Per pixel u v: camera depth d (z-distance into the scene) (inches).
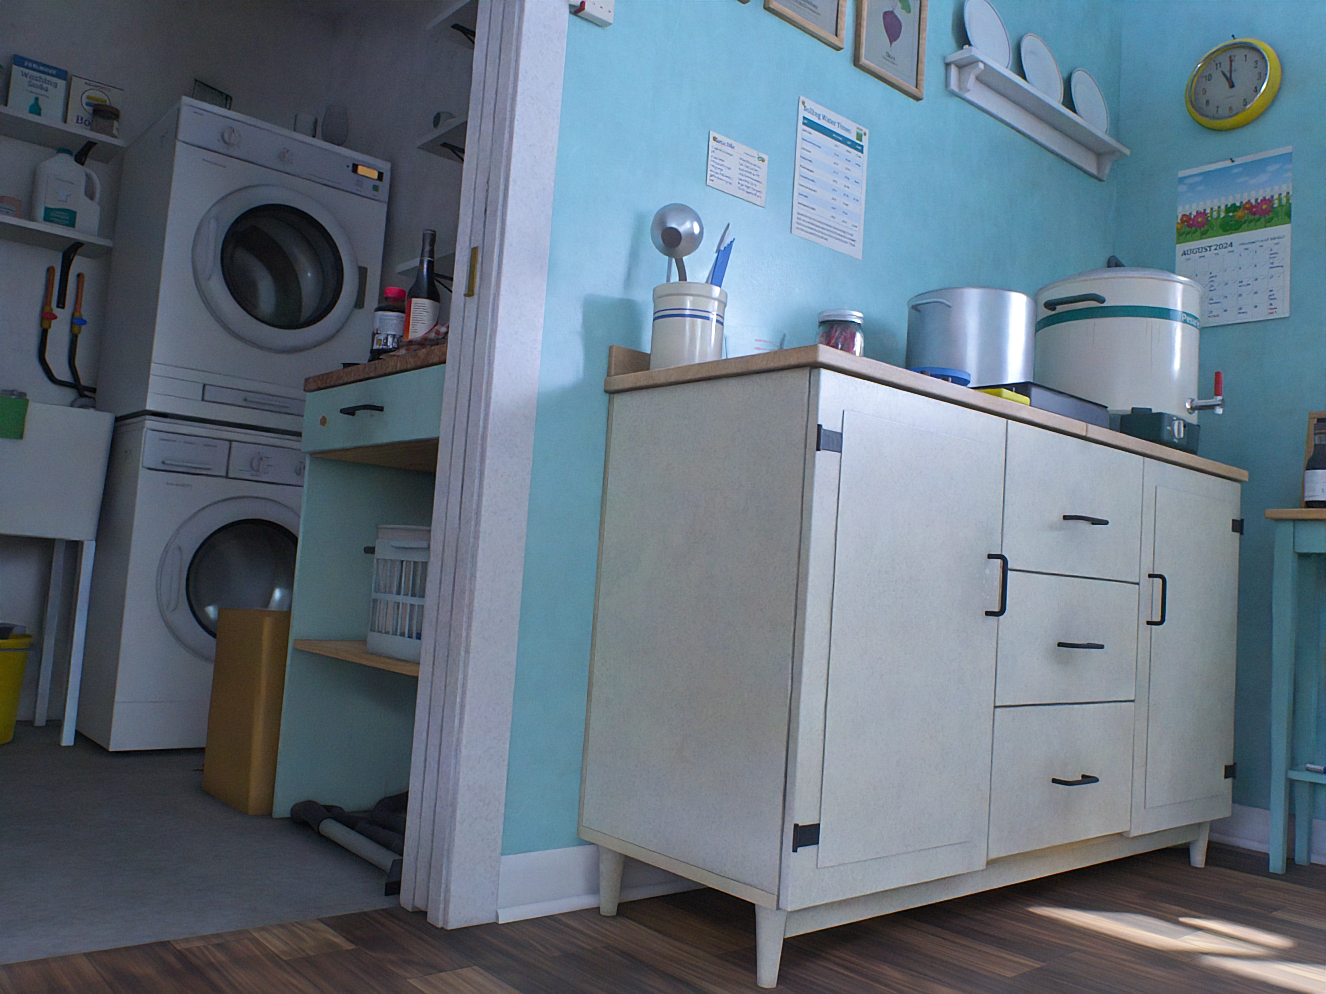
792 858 55.56
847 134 87.67
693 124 76.72
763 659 58.37
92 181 125.10
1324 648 97.50
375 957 57.14
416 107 126.64
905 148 92.83
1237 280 106.56
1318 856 95.40
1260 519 102.83
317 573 88.42
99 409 122.43
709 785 60.44
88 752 106.89
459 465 66.29
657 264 74.31
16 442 106.75
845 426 58.68
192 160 111.24
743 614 59.87
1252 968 65.07
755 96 80.89
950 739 64.52
